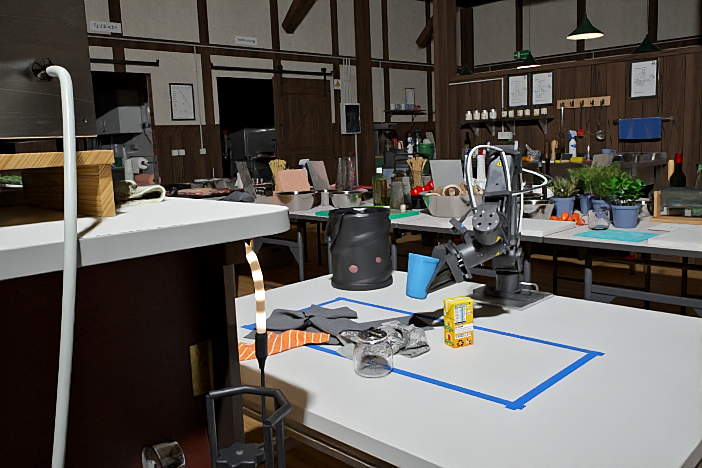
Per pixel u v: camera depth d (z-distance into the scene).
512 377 1.173
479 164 4.020
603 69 5.464
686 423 0.963
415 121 10.762
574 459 0.872
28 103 0.749
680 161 2.941
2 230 0.731
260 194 5.016
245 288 5.012
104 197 0.822
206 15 7.758
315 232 7.927
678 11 8.978
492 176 1.537
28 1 0.741
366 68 9.570
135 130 8.838
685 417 0.983
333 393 1.133
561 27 10.264
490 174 1.544
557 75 5.775
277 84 8.540
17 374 0.717
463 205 3.172
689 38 8.907
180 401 0.871
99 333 0.782
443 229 2.898
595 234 2.514
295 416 1.095
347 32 9.477
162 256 0.836
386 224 1.910
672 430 0.943
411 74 10.598
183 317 0.865
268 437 0.696
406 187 3.538
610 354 1.272
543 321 1.511
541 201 3.110
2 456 0.712
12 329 0.710
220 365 0.885
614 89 5.419
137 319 0.817
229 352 0.866
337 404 1.085
